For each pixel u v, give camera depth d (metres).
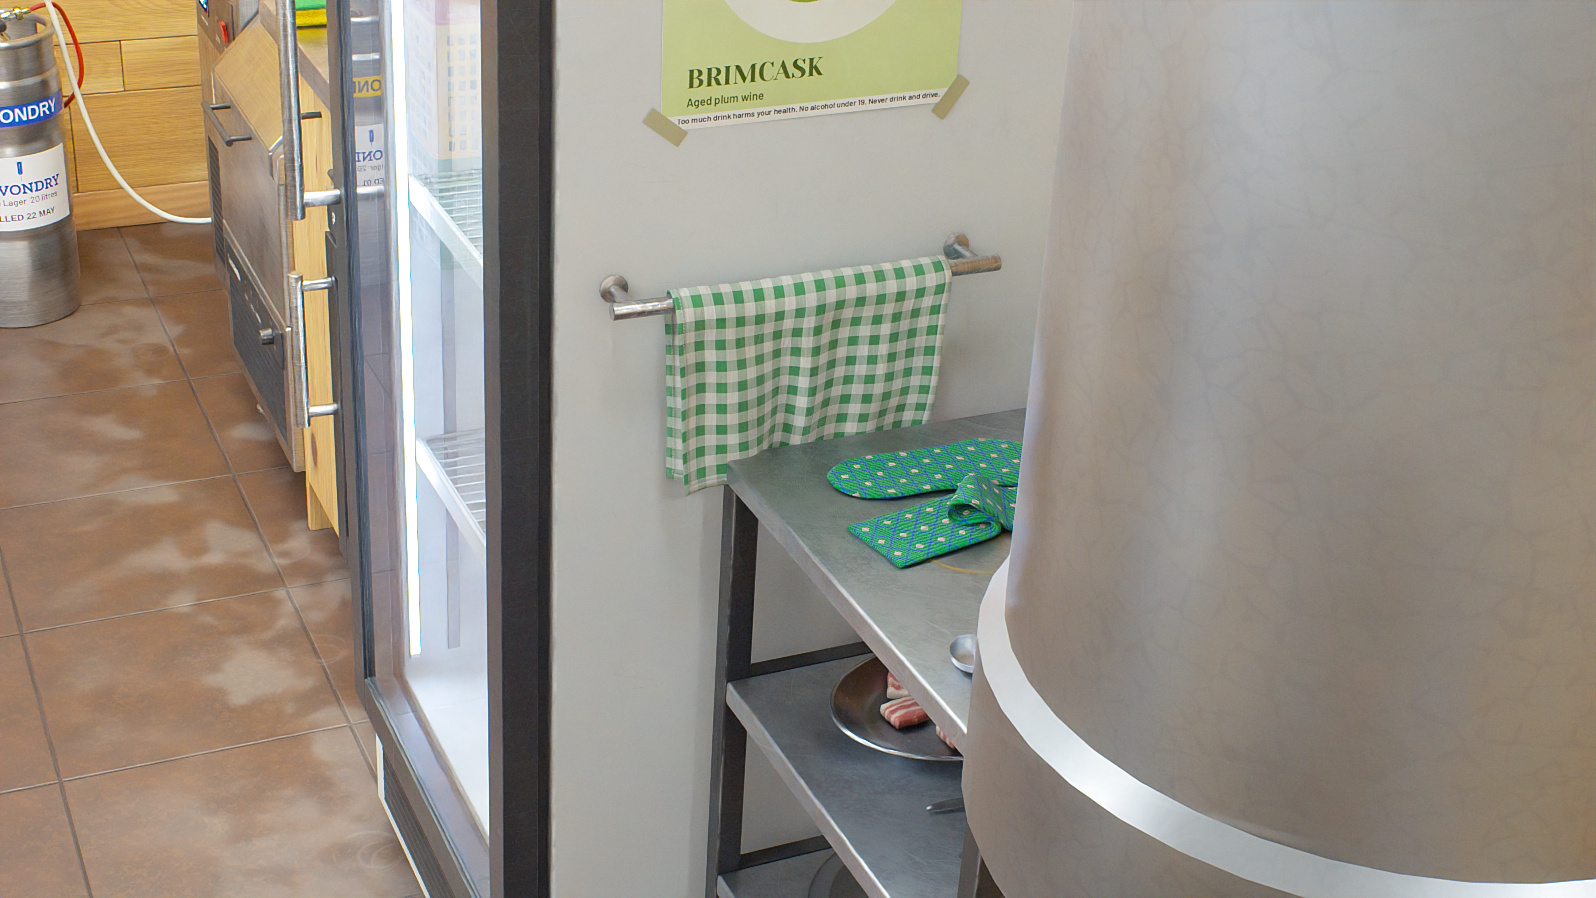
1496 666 0.253
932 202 2.139
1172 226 0.254
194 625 3.359
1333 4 0.229
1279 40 0.235
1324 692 0.261
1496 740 0.258
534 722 2.216
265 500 3.716
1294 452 0.251
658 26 1.935
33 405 3.981
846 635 2.338
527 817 2.266
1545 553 0.246
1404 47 0.227
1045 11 2.097
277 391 3.625
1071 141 0.274
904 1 2.026
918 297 2.097
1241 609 0.262
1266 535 0.257
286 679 3.243
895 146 2.093
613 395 2.084
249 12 3.746
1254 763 0.269
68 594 3.419
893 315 2.096
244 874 2.841
